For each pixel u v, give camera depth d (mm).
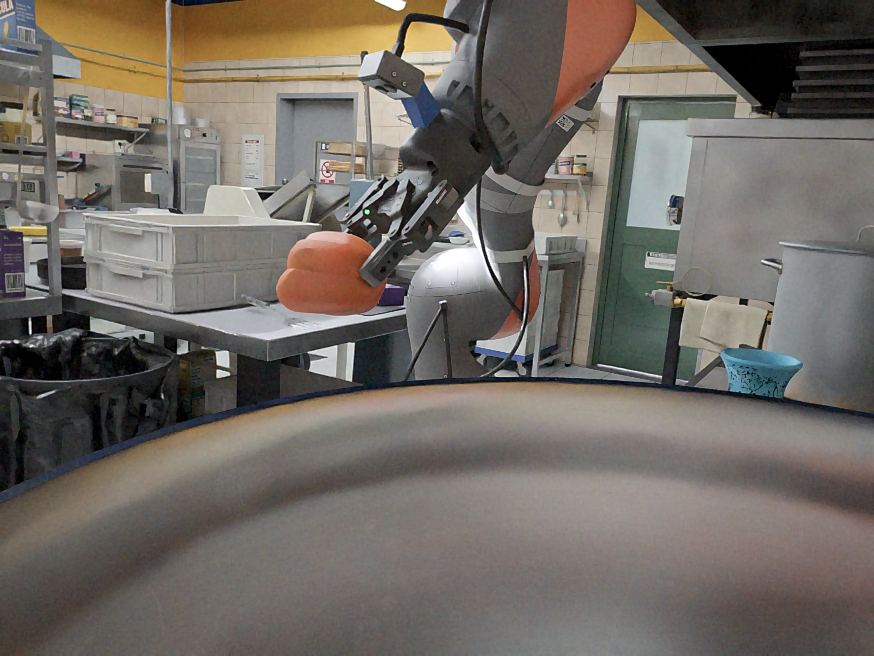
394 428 325
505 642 372
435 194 580
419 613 350
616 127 5225
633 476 366
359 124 6372
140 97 7093
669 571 368
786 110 2808
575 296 5428
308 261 592
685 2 1955
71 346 1966
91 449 1649
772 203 2154
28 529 194
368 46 6216
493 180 1094
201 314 1955
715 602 365
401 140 6160
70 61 5673
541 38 609
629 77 5078
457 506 348
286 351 1770
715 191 2233
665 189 5216
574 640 377
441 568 351
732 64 2937
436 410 335
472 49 624
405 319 2212
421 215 573
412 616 348
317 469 303
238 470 273
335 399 309
